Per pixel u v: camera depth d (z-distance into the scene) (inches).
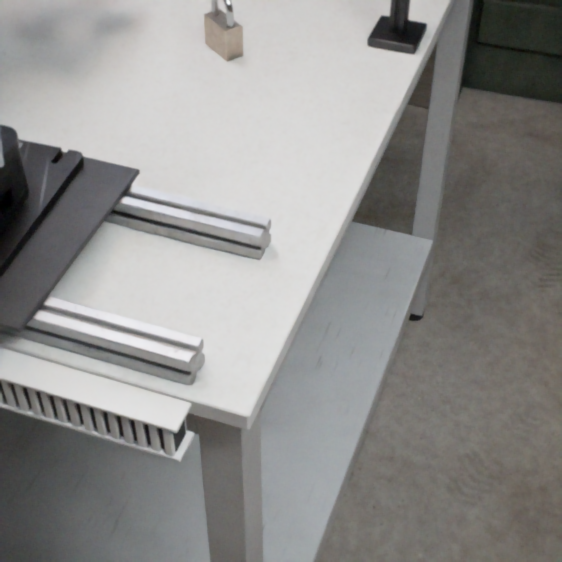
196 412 32.07
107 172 37.79
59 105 43.50
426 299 80.43
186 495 58.14
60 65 45.84
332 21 48.85
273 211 38.41
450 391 75.74
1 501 57.77
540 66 101.03
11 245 34.20
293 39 47.61
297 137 41.90
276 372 33.44
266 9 49.67
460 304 82.46
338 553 65.72
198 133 42.07
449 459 71.21
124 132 42.09
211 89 44.48
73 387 32.17
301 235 37.41
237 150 41.22
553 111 102.69
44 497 57.98
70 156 37.86
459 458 71.28
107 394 31.96
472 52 102.25
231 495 35.54
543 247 87.60
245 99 43.92
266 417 62.32
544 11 96.10
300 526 56.70
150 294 35.09
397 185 93.77
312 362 65.63
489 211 91.10
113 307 34.62
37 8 49.61
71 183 37.30
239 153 41.07
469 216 90.58
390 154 97.26
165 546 55.72
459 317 81.38
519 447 72.02
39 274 33.73
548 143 98.69
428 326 80.63
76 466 59.56
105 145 41.42
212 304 34.76
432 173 70.35
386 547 66.07
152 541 55.94
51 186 36.54
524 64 101.41
